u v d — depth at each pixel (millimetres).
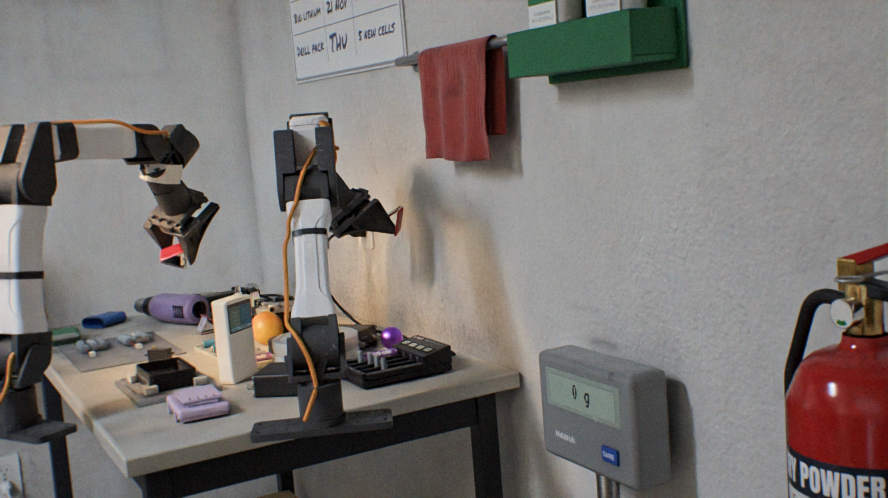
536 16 1447
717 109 1253
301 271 1523
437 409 1698
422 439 2116
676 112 1318
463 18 1755
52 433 1551
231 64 2827
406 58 1845
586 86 1476
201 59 2788
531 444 1737
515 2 1609
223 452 1494
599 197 1482
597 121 1464
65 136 1661
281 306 2141
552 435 1508
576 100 1501
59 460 2483
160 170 1842
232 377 1790
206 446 1482
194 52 2778
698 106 1281
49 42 2609
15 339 1580
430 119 1776
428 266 1991
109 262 2713
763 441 1258
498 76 1622
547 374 1498
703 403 1344
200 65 2788
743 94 1213
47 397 2460
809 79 1127
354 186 2258
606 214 1473
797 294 1180
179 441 1490
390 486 2294
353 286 2337
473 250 1827
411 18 1921
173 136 1879
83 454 2718
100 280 2706
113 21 2677
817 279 1152
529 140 1624
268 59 2637
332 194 1591
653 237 1388
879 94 1053
